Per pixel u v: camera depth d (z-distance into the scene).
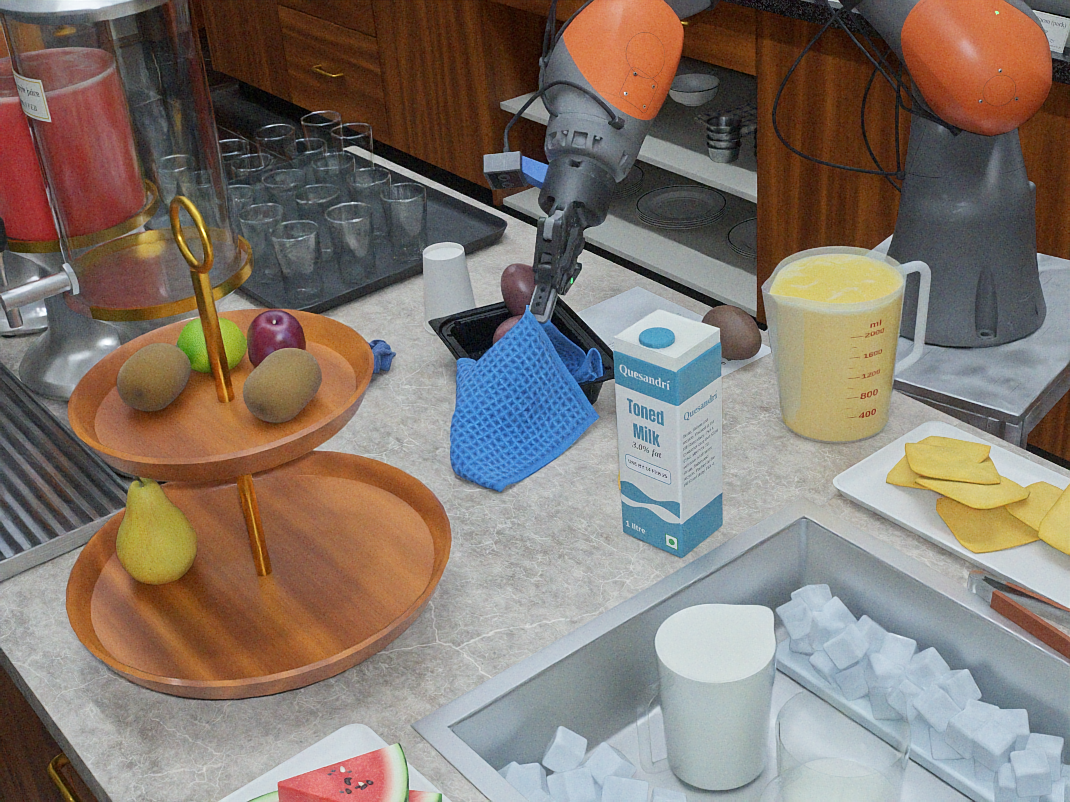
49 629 1.291
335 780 0.994
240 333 1.210
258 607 1.224
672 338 1.226
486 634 1.241
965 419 1.806
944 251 1.872
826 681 1.305
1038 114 2.537
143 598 1.246
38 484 1.463
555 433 1.484
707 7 1.624
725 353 1.594
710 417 1.272
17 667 1.248
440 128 4.273
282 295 1.844
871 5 1.734
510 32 3.884
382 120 4.535
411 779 1.085
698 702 1.164
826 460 1.433
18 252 1.557
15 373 1.721
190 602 1.237
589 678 1.238
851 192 2.971
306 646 1.175
